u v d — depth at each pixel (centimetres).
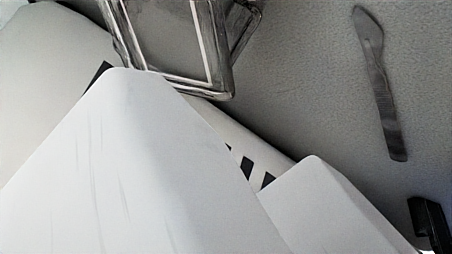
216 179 8.0
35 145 29.1
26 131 29.2
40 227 9.5
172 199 6.9
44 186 10.3
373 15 24.5
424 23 23.4
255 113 36.8
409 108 28.4
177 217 6.6
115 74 10.1
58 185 9.7
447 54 24.2
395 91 27.9
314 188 13.2
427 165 31.8
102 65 33.1
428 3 22.4
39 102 30.3
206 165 8.3
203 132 9.5
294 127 35.7
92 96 10.3
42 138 29.4
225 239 6.7
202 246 6.3
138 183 7.3
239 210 7.6
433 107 27.4
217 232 6.7
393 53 25.8
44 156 11.1
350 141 33.8
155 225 6.7
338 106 31.4
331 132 34.0
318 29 27.0
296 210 13.3
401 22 24.0
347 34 26.3
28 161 11.9
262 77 32.9
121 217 7.4
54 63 31.9
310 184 13.4
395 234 11.8
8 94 30.0
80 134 9.9
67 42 32.9
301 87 31.7
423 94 27.0
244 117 38.0
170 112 9.6
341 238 11.7
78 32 33.6
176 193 7.0
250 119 37.8
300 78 31.0
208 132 9.7
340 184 12.5
